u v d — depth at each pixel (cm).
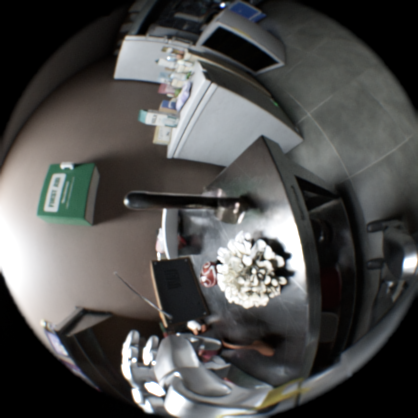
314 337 8.9
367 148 42.5
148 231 70.3
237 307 20.7
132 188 73.9
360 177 50.4
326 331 30.1
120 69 82.9
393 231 13.6
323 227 46.2
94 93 75.6
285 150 96.1
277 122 68.1
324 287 41.6
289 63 74.7
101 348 23.7
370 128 36.2
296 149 92.3
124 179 72.9
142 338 41.3
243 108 58.2
